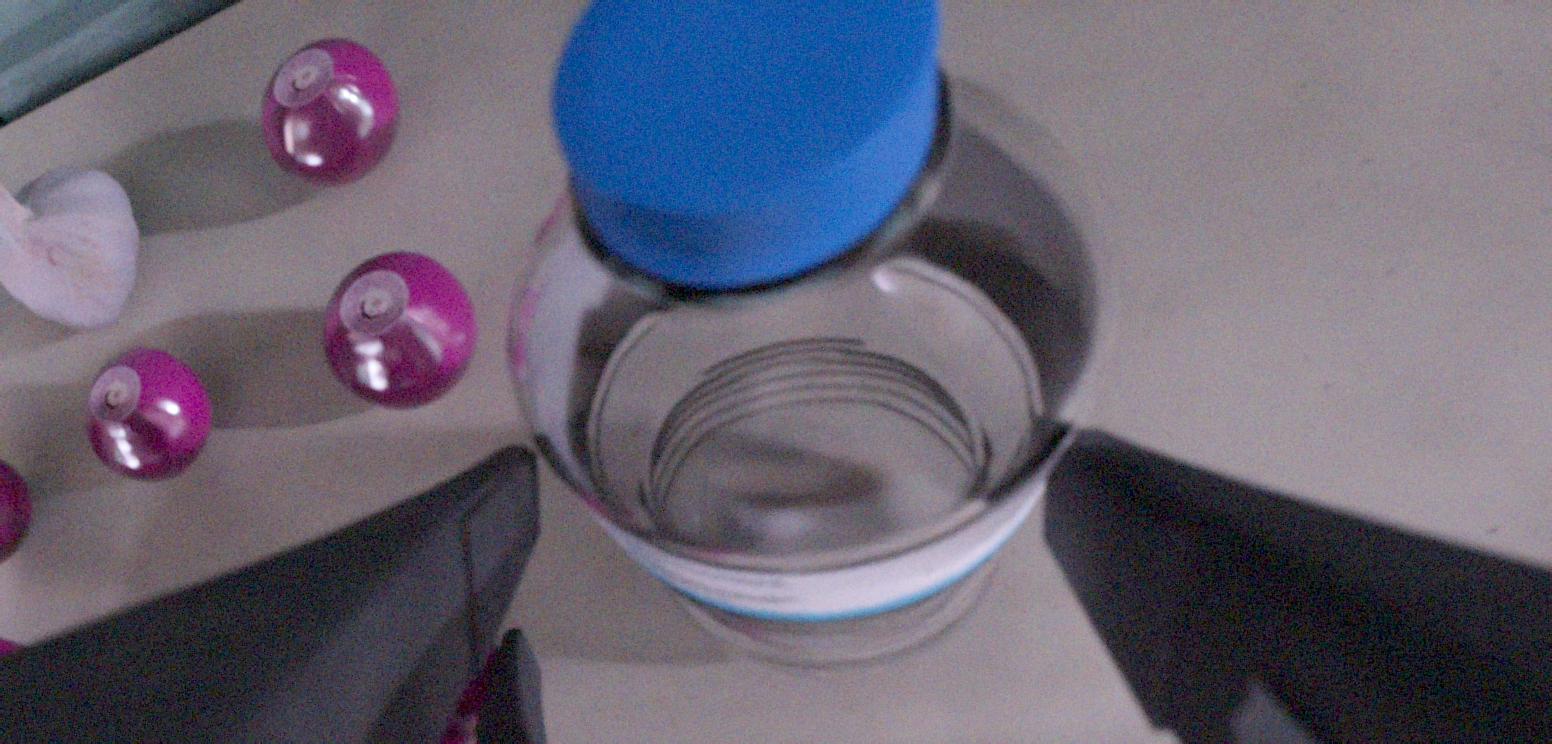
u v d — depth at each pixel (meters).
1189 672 0.085
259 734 0.070
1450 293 0.193
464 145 0.319
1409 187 0.199
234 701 0.072
